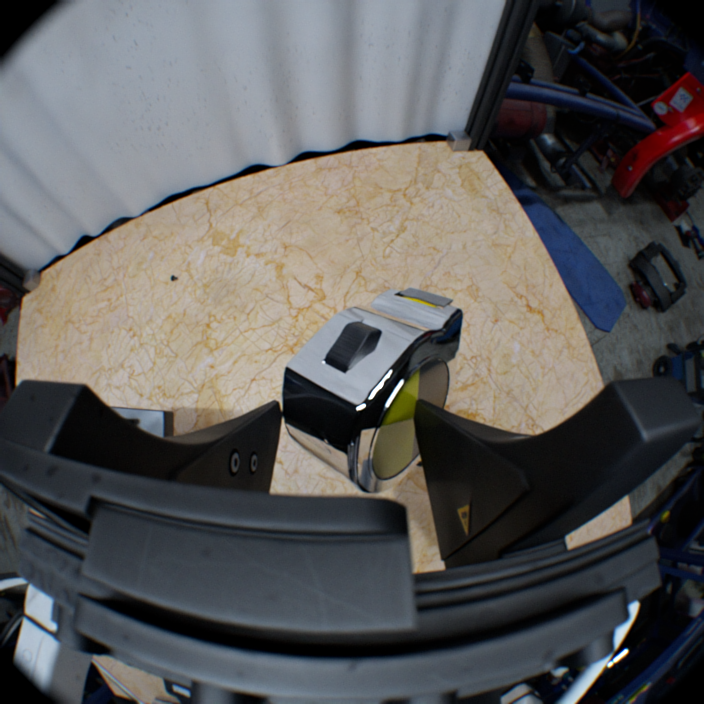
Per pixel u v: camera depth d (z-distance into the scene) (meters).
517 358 0.479
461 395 0.462
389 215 0.541
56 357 0.456
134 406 0.442
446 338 0.148
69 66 0.178
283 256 0.514
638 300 1.422
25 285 0.464
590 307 1.425
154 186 0.506
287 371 0.138
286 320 0.485
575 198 1.661
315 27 0.307
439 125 0.587
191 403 0.448
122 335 0.472
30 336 0.465
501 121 0.975
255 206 0.541
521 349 0.483
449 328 0.147
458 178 0.574
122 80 0.265
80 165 0.363
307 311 0.489
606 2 0.617
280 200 0.545
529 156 1.740
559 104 0.669
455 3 0.282
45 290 0.494
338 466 0.131
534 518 0.050
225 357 0.468
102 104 0.282
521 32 0.293
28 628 0.072
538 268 0.525
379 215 0.540
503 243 0.535
